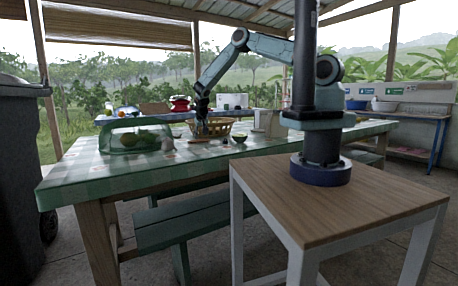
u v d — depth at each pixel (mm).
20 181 946
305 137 540
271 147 883
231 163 688
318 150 509
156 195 1269
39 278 984
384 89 3041
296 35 413
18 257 882
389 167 2618
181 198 1899
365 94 3302
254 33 586
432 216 419
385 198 425
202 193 2001
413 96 2727
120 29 2871
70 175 550
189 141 920
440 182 2112
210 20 3585
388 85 2984
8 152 872
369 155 1733
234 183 700
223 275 1055
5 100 868
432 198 416
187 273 824
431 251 455
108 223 1186
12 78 922
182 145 898
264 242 1310
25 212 963
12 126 912
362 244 354
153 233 761
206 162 718
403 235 1313
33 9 2274
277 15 4117
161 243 715
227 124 1053
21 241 905
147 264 1118
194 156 734
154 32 3140
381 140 1753
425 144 2700
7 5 2156
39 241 1061
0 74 849
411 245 479
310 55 408
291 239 336
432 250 456
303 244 302
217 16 3641
